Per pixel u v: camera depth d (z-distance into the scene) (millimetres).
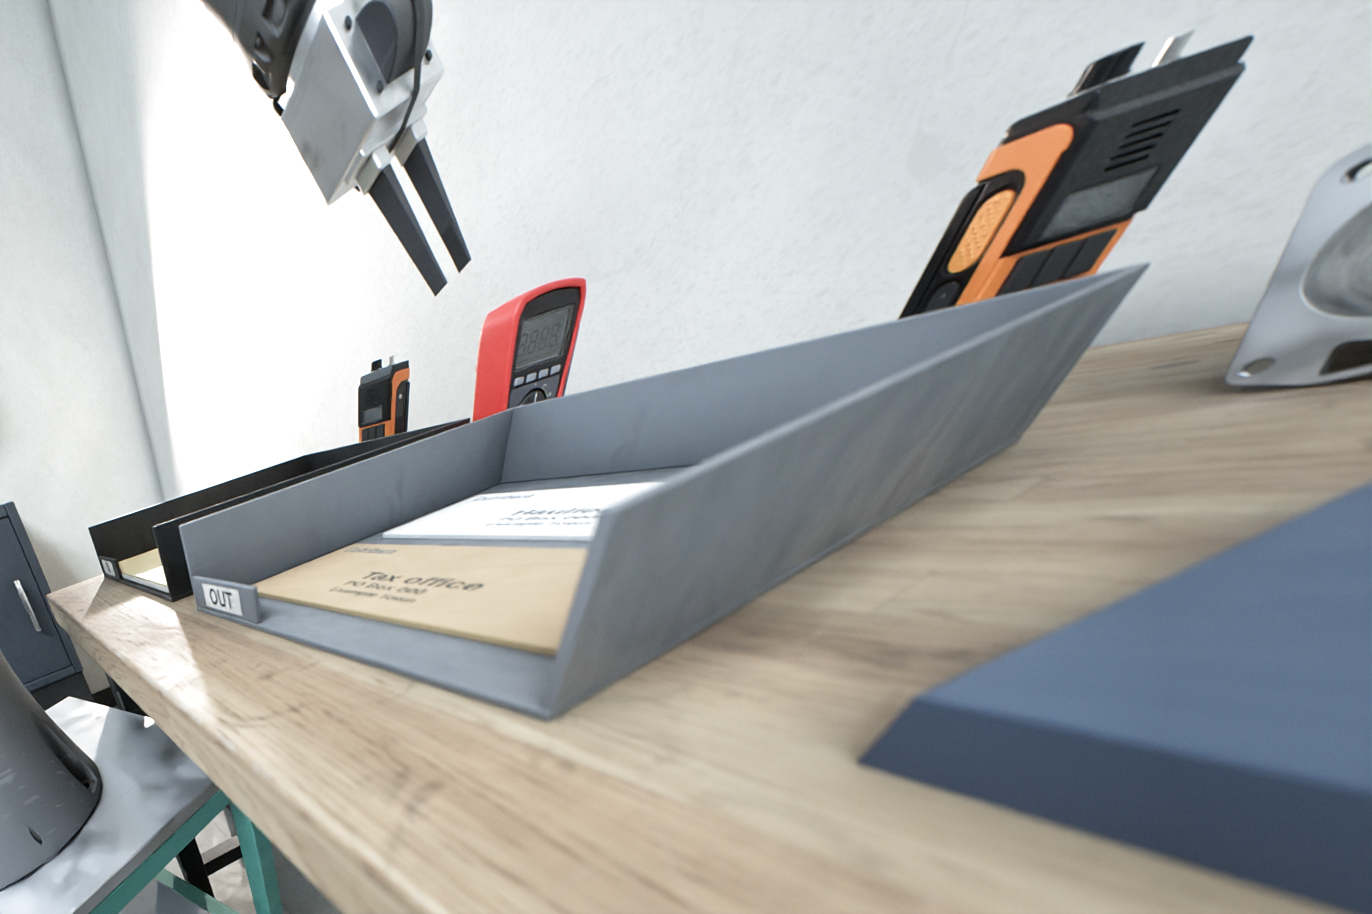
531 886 95
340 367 807
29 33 1093
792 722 112
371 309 713
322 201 708
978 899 74
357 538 361
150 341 1327
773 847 89
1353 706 66
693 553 124
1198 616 86
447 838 111
